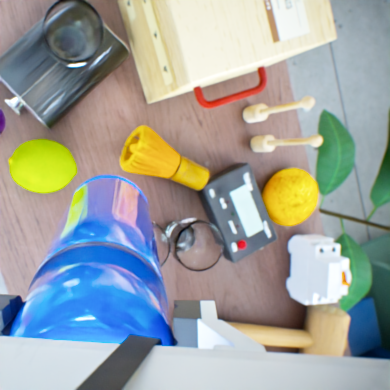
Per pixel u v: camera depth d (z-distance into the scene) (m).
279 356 0.086
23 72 0.403
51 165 0.382
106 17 0.440
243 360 0.084
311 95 1.399
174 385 0.078
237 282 0.505
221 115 0.479
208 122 0.476
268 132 0.494
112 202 0.228
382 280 1.254
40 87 0.409
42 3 0.425
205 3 0.330
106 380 0.071
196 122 0.473
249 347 0.103
